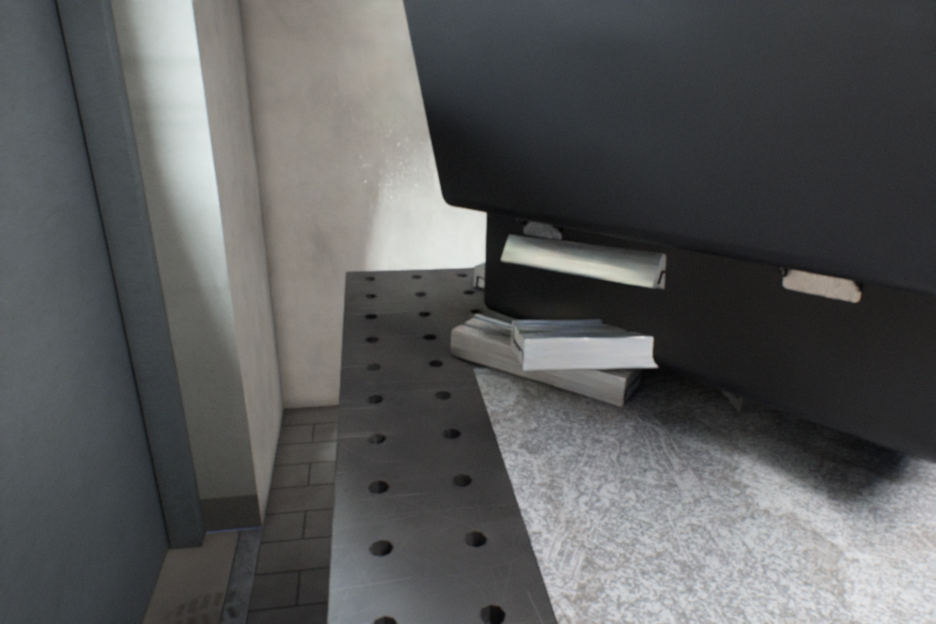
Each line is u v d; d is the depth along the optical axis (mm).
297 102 1747
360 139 1811
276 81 1719
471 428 458
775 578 337
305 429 2001
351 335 590
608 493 396
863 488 405
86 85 1124
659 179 373
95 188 1199
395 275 731
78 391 1091
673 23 328
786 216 325
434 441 443
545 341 455
